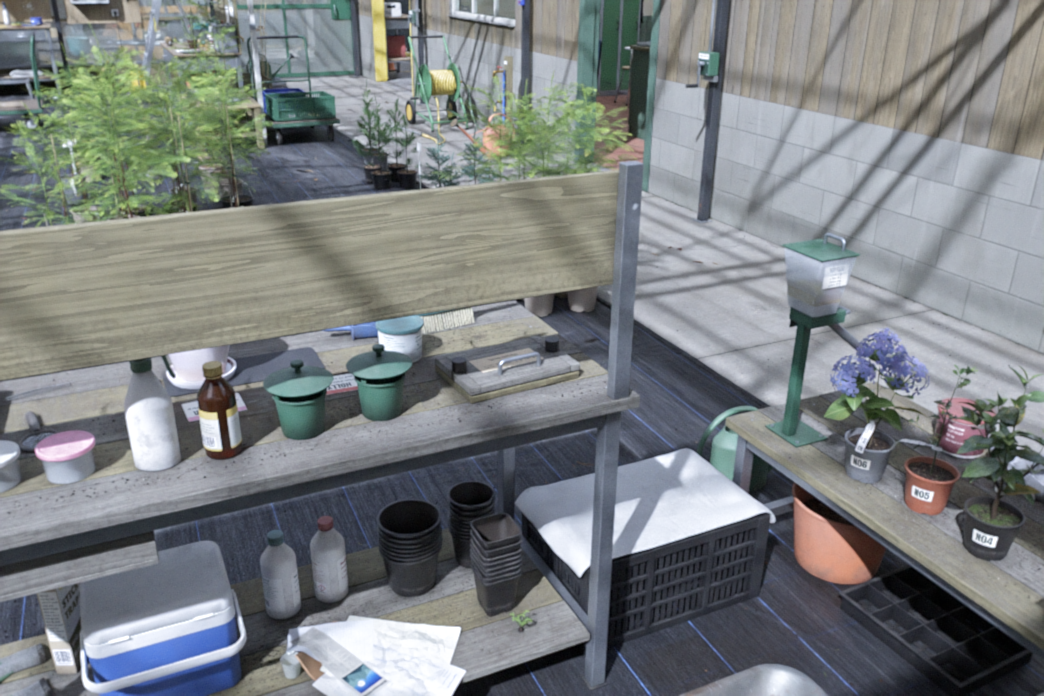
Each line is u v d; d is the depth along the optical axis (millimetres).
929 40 4658
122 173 4609
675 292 5110
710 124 6199
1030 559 2114
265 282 1562
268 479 1666
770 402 3858
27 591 1608
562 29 8098
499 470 2683
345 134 9451
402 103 11456
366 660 2165
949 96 4606
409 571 2338
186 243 1480
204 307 1532
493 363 2048
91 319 1459
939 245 4812
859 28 5057
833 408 2388
